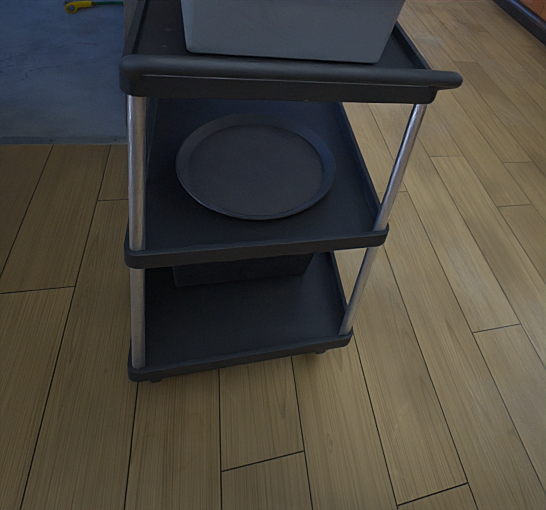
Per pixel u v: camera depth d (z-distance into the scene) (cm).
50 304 120.5
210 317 114.2
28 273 125.8
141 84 65.0
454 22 364.1
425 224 176.0
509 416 124.1
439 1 398.1
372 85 77.0
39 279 125.2
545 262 174.0
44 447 96.5
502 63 319.3
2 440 95.7
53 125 173.6
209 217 94.7
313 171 112.6
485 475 111.2
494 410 124.5
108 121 182.3
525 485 111.4
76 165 160.5
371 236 97.2
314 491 101.1
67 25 232.6
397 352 131.8
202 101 126.1
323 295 126.4
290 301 122.7
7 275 124.0
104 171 161.2
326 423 112.7
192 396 110.8
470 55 318.0
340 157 120.0
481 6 413.5
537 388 132.4
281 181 107.3
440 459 111.9
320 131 127.2
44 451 95.9
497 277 162.8
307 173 111.6
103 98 193.0
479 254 169.8
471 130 238.8
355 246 97.4
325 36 81.2
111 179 159.1
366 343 131.9
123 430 102.1
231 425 107.7
